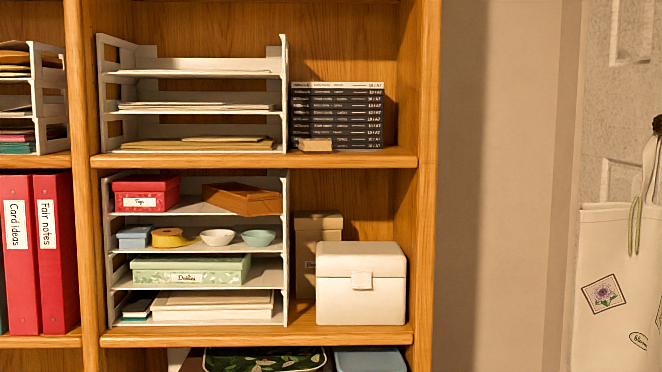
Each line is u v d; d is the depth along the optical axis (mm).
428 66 1018
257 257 1340
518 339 1449
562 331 1343
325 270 1117
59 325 1082
